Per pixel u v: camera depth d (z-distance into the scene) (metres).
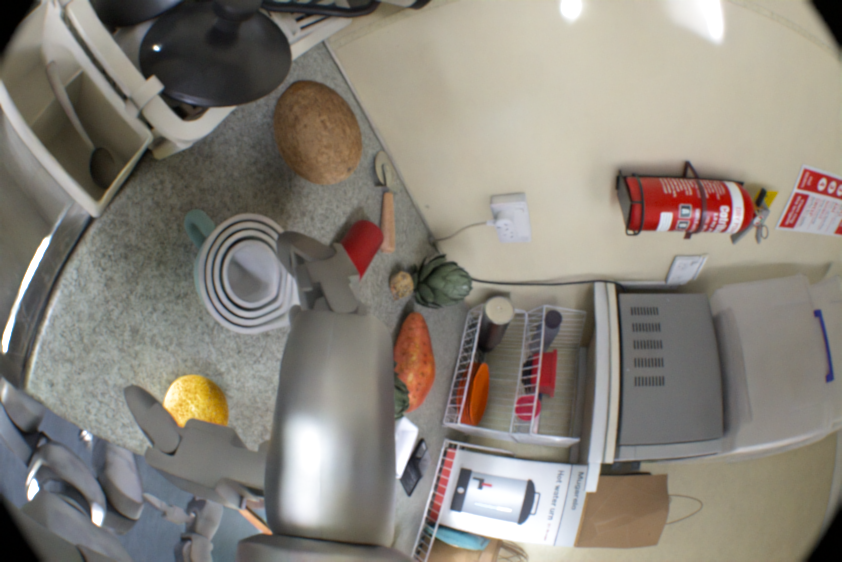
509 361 1.126
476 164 0.516
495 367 1.185
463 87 0.393
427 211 0.658
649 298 0.581
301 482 0.059
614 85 0.306
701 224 0.320
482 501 0.664
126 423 0.142
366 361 0.084
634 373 0.508
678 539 0.447
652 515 0.439
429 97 0.423
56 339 0.092
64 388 0.091
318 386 0.075
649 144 0.356
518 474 0.678
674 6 0.158
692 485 0.551
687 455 0.349
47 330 0.084
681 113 0.284
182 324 0.213
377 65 0.388
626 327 0.572
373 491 0.062
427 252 0.701
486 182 0.545
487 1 0.266
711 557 0.297
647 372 0.494
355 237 0.399
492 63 0.346
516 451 0.947
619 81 0.297
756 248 0.381
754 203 0.270
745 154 0.260
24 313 0.062
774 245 0.340
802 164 0.170
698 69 0.212
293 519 0.052
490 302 0.819
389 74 0.399
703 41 0.172
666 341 0.507
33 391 0.058
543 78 0.342
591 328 0.901
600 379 0.549
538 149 0.449
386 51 0.364
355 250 0.387
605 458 0.433
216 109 0.157
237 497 0.073
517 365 1.152
